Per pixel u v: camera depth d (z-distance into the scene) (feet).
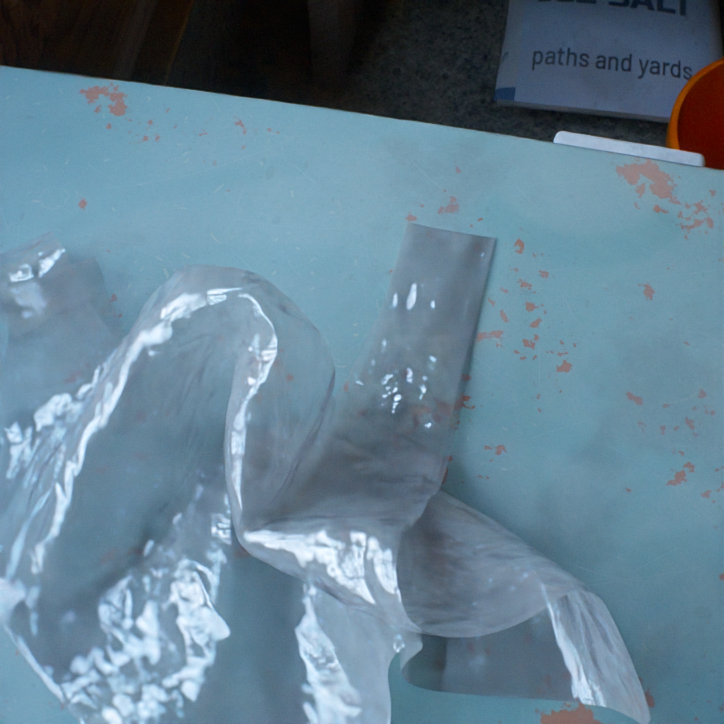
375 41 6.394
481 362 2.358
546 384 2.339
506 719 2.091
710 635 2.144
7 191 2.521
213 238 2.470
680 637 2.144
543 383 2.340
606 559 2.202
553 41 5.976
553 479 2.263
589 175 2.524
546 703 2.101
